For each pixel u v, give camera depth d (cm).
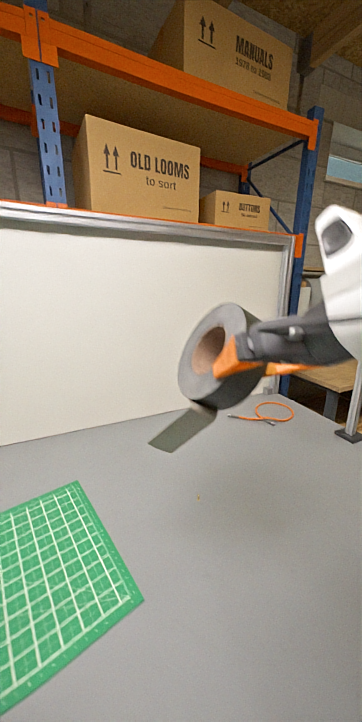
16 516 52.9
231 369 30.9
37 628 36.7
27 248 66.4
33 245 66.8
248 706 30.7
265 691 31.8
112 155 82.8
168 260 82.5
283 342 24.0
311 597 40.9
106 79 83.8
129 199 88.0
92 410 83.5
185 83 83.3
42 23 66.9
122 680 32.4
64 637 35.8
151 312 84.1
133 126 108.1
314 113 105.8
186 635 36.3
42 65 68.9
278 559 46.0
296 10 131.2
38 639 35.6
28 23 65.8
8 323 68.5
